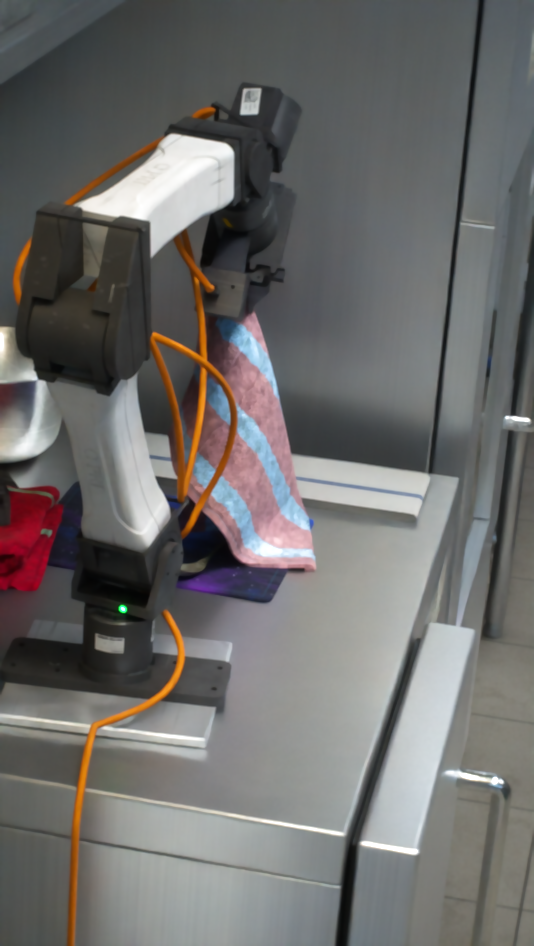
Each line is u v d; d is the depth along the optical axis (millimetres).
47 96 2513
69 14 2020
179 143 1885
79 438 1828
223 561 2242
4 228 2582
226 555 2256
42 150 2538
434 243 2484
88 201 1774
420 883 1847
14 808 1844
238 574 2217
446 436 2567
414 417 2564
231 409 1917
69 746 1886
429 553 2302
